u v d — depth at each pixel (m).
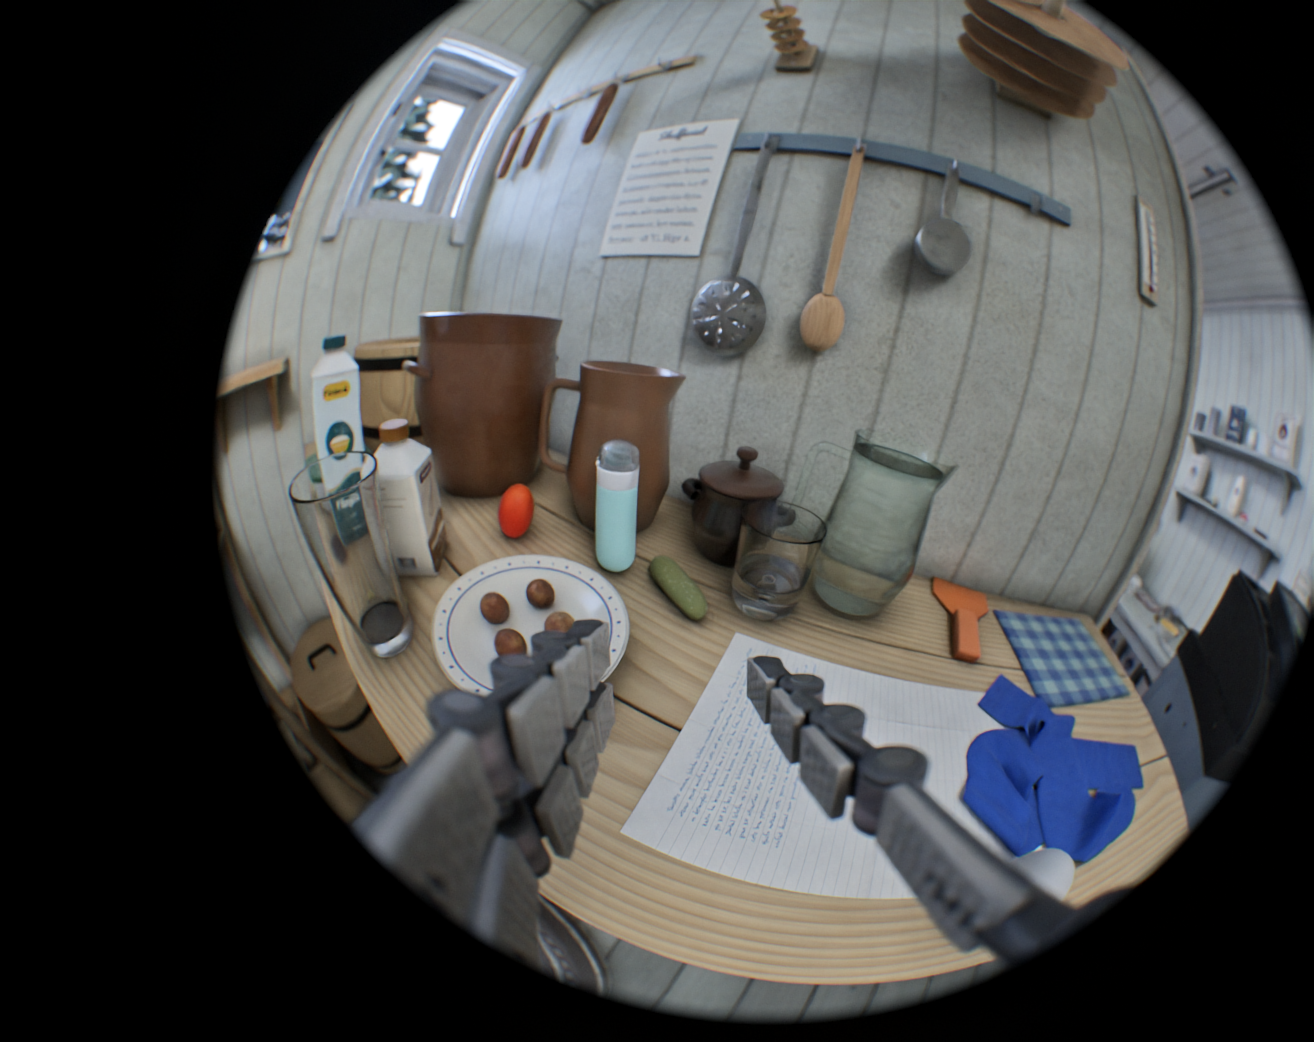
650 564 0.363
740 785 0.156
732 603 0.336
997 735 0.193
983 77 0.216
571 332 0.519
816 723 0.070
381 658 0.111
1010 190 0.282
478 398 0.305
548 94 0.384
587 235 0.464
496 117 0.355
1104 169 0.206
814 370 0.433
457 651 0.158
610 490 0.292
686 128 0.368
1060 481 0.373
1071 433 0.354
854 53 0.260
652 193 0.414
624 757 0.154
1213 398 0.704
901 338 0.393
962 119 0.267
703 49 0.302
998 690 0.250
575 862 0.070
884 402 0.420
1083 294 0.299
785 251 0.401
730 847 0.110
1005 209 0.301
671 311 0.462
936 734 0.207
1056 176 0.252
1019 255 0.316
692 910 0.062
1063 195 0.260
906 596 0.404
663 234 0.429
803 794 0.155
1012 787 0.133
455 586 0.207
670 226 0.423
